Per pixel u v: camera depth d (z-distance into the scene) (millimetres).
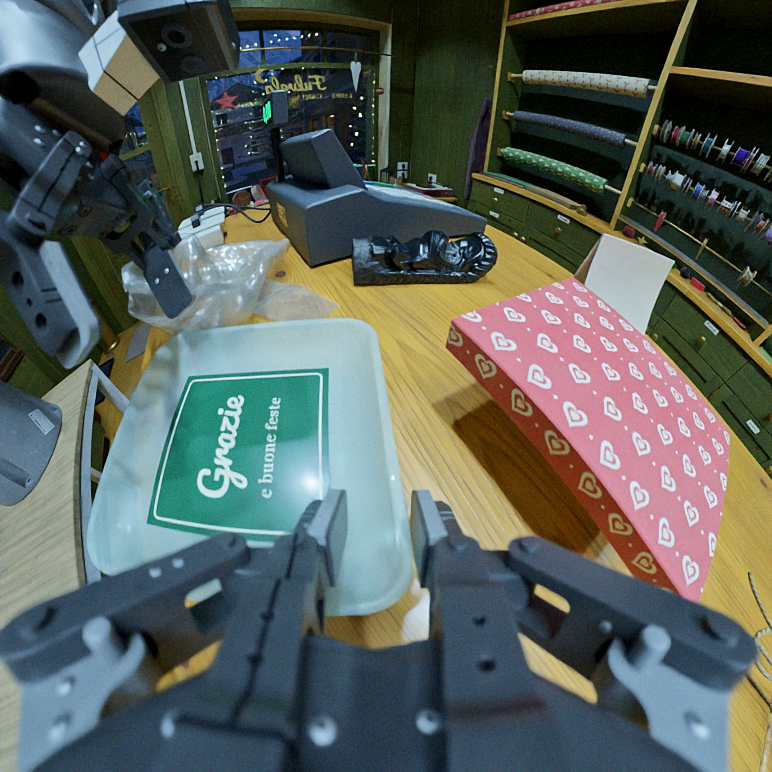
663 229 699
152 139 882
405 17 856
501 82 807
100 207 54
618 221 819
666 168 524
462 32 789
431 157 1880
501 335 126
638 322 227
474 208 1472
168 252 106
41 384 534
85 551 162
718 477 65
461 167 1690
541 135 990
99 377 397
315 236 280
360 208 280
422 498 91
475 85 1070
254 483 108
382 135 1874
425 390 197
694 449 78
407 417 183
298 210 266
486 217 1438
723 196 366
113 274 1344
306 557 52
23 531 124
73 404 292
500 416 183
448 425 179
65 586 111
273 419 133
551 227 1081
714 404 560
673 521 59
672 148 447
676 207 582
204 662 67
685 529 55
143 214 83
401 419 181
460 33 803
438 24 834
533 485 149
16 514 133
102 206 54
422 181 2155
